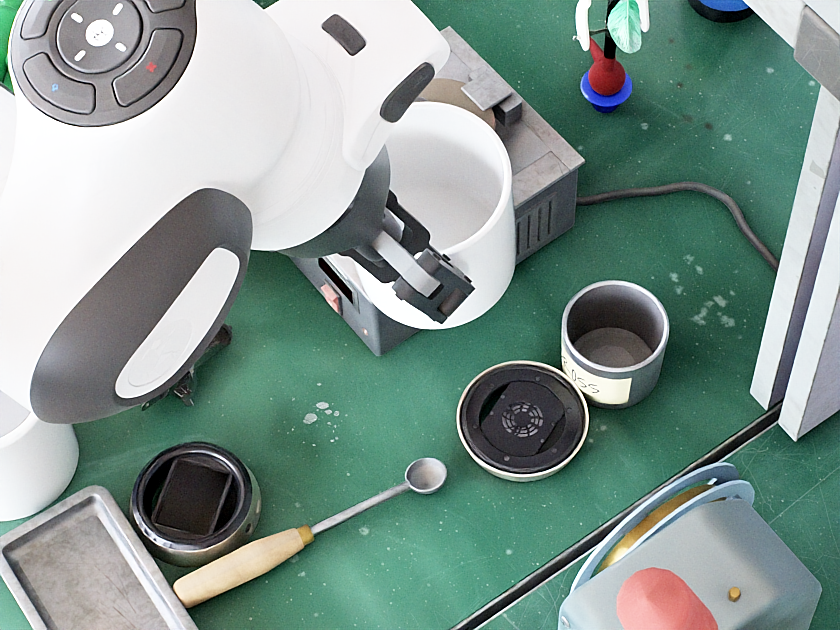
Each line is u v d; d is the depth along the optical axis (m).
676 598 0.760
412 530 1.251
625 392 1.269
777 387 1.268
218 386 1.310
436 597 1.227
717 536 0.987
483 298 1.056
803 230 1.116
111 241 0.722
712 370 1.305
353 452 1.281
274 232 0.829
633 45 1.327
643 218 1.369
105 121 0.693
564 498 1.260
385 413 1.295
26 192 0.717
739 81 1.427
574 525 1.250
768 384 1.263
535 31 1.457
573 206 1.332
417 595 1.229
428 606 1.225
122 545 1.247
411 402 1.299
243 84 0.723
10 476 1.216
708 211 1.370
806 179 1.082
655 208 1.373
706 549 0.983
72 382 0.736
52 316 0.724
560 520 1.252
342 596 1.230
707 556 0.981
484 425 1.270
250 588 1.234
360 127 0.821
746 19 1.457
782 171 1.386
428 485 1.264
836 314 1.147
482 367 1.311
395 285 0.912
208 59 0.701
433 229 1.091
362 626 1.219
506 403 1.277
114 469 1.280
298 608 1.226
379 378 1.309
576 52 1.445
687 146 1.399
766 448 1.274
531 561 1.238
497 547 1.244
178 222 0.731
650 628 0.759
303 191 0.807
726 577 0.975
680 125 1.409
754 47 1.443
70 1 0.706
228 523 1.238
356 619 1.221
